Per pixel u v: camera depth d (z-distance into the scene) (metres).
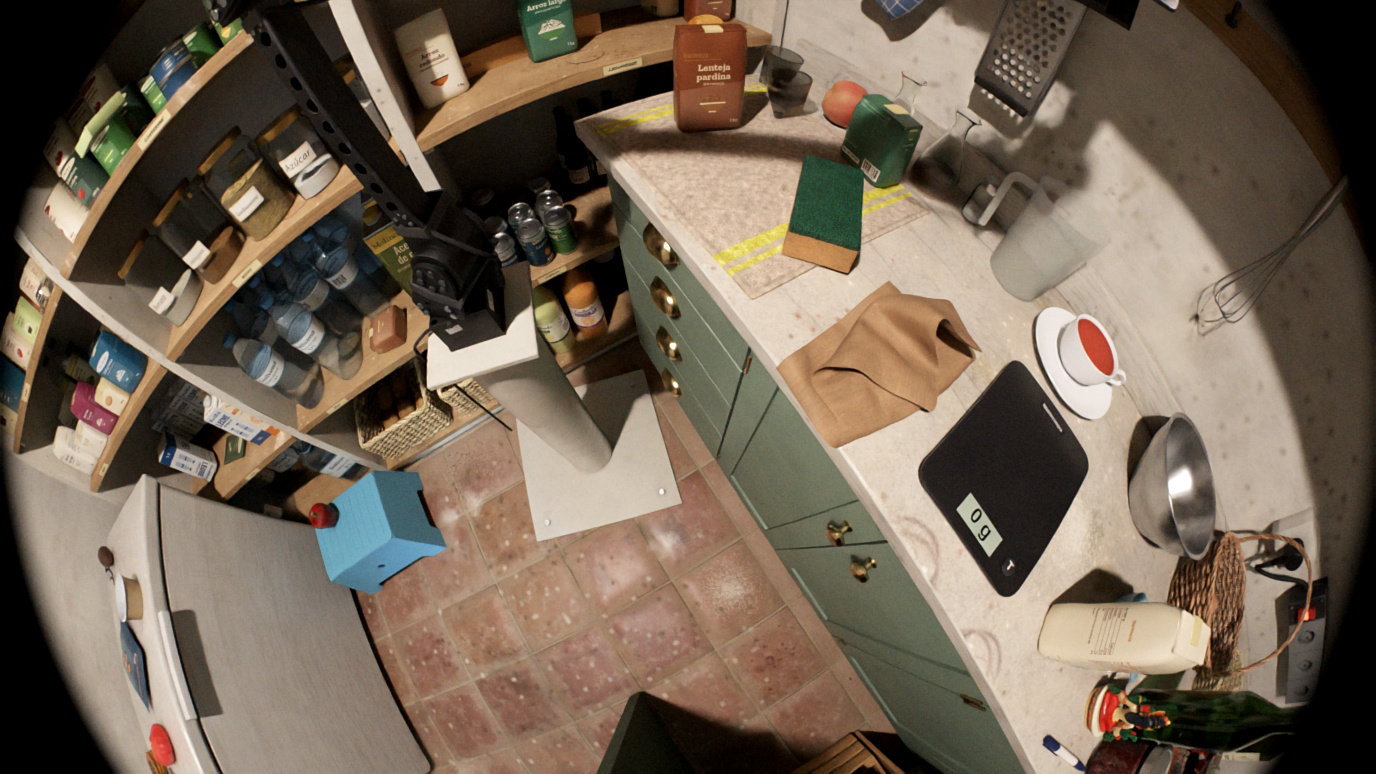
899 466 0.337
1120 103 0.219
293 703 0.468
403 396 1.150
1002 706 0.235
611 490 1.191
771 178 0.483
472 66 0.536
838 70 0.570
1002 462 0.318
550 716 0.909
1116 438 0.343
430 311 0.440
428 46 0.411
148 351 0.272
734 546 1.141
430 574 1.065
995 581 0.273
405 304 0.863
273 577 0.660
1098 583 0.273
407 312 0.853
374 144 0.245
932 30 0.391
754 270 0.417
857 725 0.897
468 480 1.200
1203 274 0.211
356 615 0.928
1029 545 0.284
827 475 0.510
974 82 0.396
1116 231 0.320
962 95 0.428
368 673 0.809
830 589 0.756
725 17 0.635
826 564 0.673
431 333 0.520
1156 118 0.184
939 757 0.559
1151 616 0.141
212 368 0.456
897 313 0.357
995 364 0.382
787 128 0.539
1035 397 0.347
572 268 1.017
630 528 1.159
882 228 0.452
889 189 0.487
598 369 1.369
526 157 0.965
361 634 0.895
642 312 1.013
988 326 0.403
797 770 0.826
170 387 0.510
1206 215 0.177
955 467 0.318
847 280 0.420
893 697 0.704
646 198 0.468
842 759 0.770
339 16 0.232
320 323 0.648
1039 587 0.281
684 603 1.072
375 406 1.134
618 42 0.587
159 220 0.206
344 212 0.730
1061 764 0.185
